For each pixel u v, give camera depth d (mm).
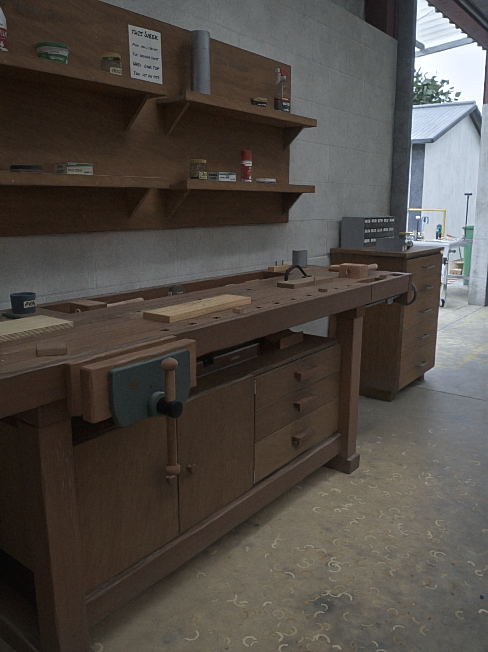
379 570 1913
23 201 1866
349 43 3473
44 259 1985
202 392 1810
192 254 2595
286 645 1577
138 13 2133
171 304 1965
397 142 4147
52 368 1230
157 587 1825
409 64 3992
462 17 5246
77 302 1953
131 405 1281
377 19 3966
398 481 2536
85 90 1979
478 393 3721
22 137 1831
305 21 3063
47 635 1411
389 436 3035
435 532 2136
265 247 3046
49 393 1232
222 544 2065
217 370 2031
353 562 1958
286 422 2218
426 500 2372
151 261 2397
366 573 1898
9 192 1822
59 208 1981
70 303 1956
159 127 2300
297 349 2334
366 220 3549
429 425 3184
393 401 3573
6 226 1830
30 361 1256
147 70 2207
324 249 3557
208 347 1648
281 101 2789
